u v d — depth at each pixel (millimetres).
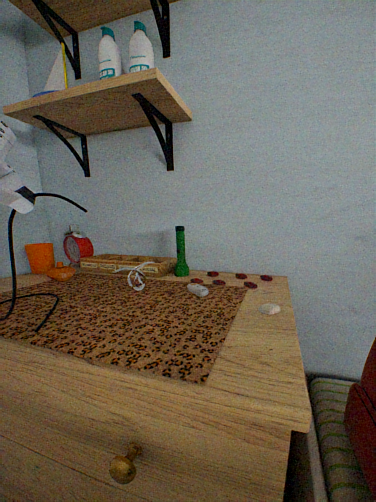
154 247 670
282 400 170
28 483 344
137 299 384
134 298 389
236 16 479
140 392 196
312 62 463
